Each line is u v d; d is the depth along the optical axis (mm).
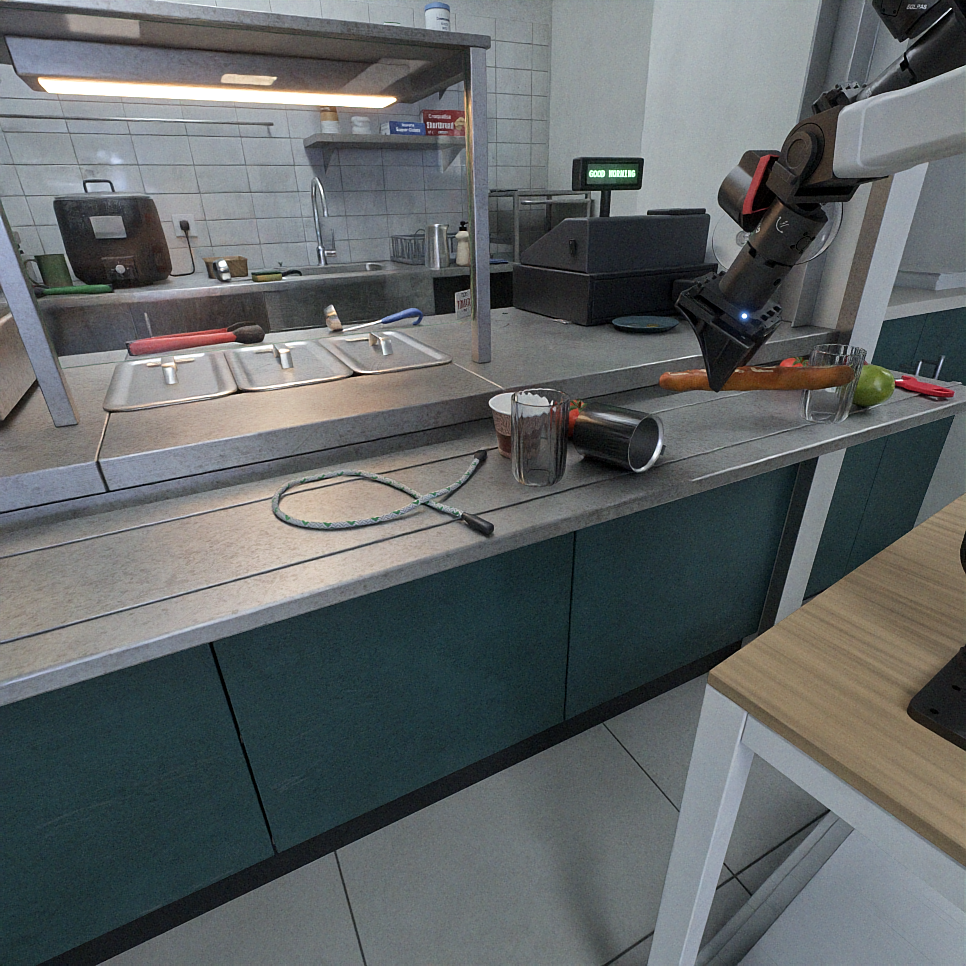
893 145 453
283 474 724
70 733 735
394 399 781
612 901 1020
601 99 2548
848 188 556
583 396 884
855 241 1054
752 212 589
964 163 1459
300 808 976
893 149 454
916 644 501
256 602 470
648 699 1426
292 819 977
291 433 698
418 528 566
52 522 626
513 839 1125
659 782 1228
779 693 456
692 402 897
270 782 922
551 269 1275
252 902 1034
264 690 846
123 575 510
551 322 1263
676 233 1250
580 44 2589
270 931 992
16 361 802
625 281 1203
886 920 765
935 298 1298
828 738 417
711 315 637
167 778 829
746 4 1137
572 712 1234
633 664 1269
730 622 1390
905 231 1052
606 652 1204
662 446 686
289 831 985
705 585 1275
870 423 802
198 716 812
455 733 1084
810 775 427
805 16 1045
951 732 409
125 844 841
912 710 429
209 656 783
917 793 377
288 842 995
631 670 1275
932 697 436
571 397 874
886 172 493
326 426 715
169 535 572
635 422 634
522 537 567
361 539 550
